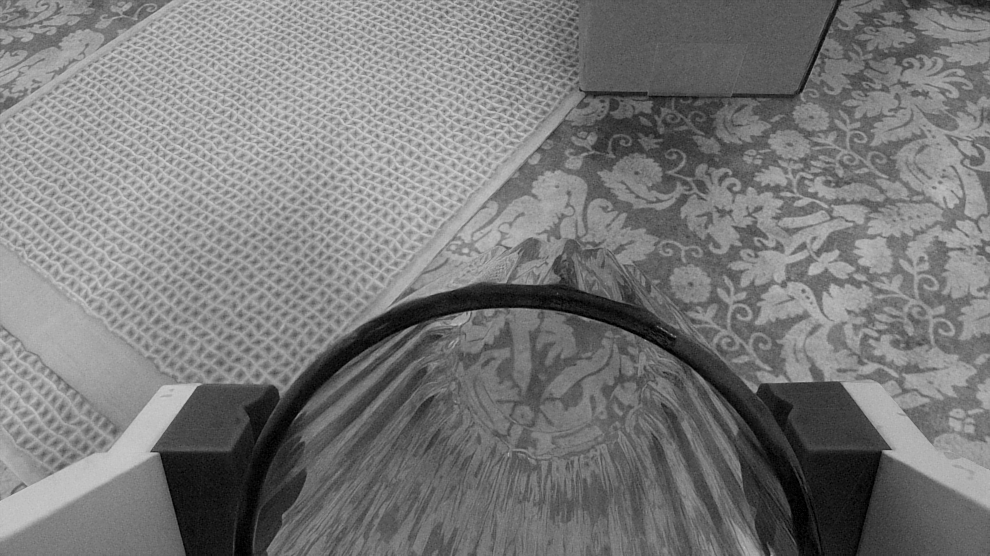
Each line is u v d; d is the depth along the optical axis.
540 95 0.424
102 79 0.453
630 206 0.377
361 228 0.375
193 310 0.352
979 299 0.336
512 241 0.369
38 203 0.397
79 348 0.343
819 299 0.340
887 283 0.343
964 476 0.077
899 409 0.089
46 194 0.400
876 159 0.387
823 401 0.091
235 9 0.487
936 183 0.375
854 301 0.338
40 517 0.073
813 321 0.334
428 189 0.388
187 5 0.492
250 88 0.441
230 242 0.375
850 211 0.368
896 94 0.413
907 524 0.081
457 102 0.425
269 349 0.338
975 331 0.327
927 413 0.306
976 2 0.455
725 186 0.382
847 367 0.320
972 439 0.299
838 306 0.337
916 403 0.309
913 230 0.359
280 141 0.414
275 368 0.332
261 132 0.419
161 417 0.090
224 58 0.459
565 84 0.429
